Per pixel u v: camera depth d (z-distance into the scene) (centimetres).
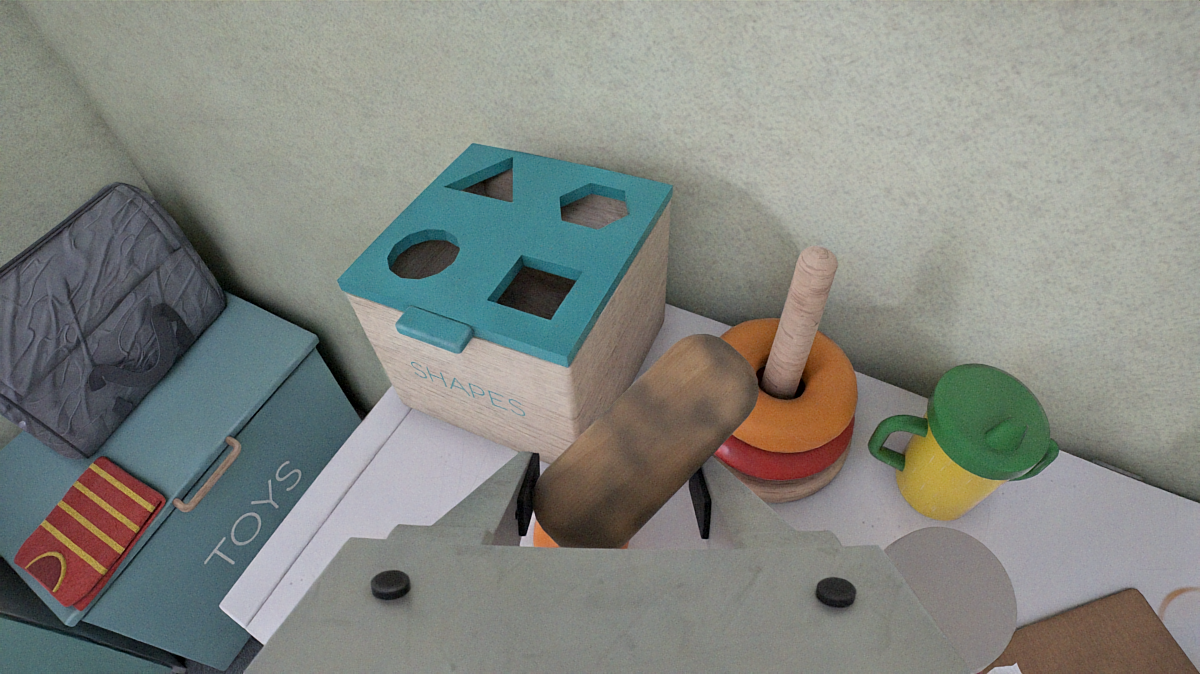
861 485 39.7
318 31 47.9
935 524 37.5
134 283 80.4
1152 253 28.8
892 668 6.9
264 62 54.5
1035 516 37.1
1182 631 31.5
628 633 7.9
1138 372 34.4
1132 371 34.6
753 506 14.0
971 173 31.6
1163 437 36.7
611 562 9.6
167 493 77.1
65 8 64.1
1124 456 39.7
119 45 64.7
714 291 50.1
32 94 73.9
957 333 40.5
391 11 42.8
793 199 39.7
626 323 38.9
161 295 85.2
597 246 35.5
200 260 91.4
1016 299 35.9
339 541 39.2
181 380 89.7
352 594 8.6
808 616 8.1
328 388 102.4
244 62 55.9
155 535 76.7
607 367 38.1
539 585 9.0
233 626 97.3
